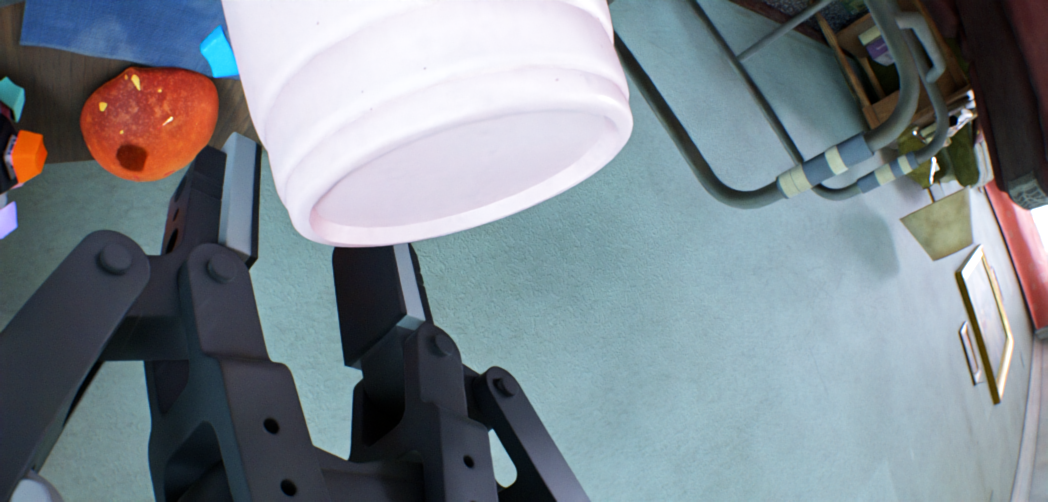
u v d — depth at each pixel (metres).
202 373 0.077
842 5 2.162
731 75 1.528
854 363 1.365
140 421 0.479
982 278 3.032
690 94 1.330
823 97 2.015
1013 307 3.832
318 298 0.640
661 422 0.875
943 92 1.737
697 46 1.468
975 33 1.164
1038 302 4.331
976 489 1.792
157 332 0.085
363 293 0.137
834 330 1.352
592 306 0.881
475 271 0.780
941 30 1.417
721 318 1.067
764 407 1.051
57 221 0.491
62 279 0.067
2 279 0.437
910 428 1.486
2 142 0.198
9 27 0.187
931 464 1.523
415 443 0.102
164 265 0.089
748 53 1.214
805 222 1.464
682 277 1.040
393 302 0.127
